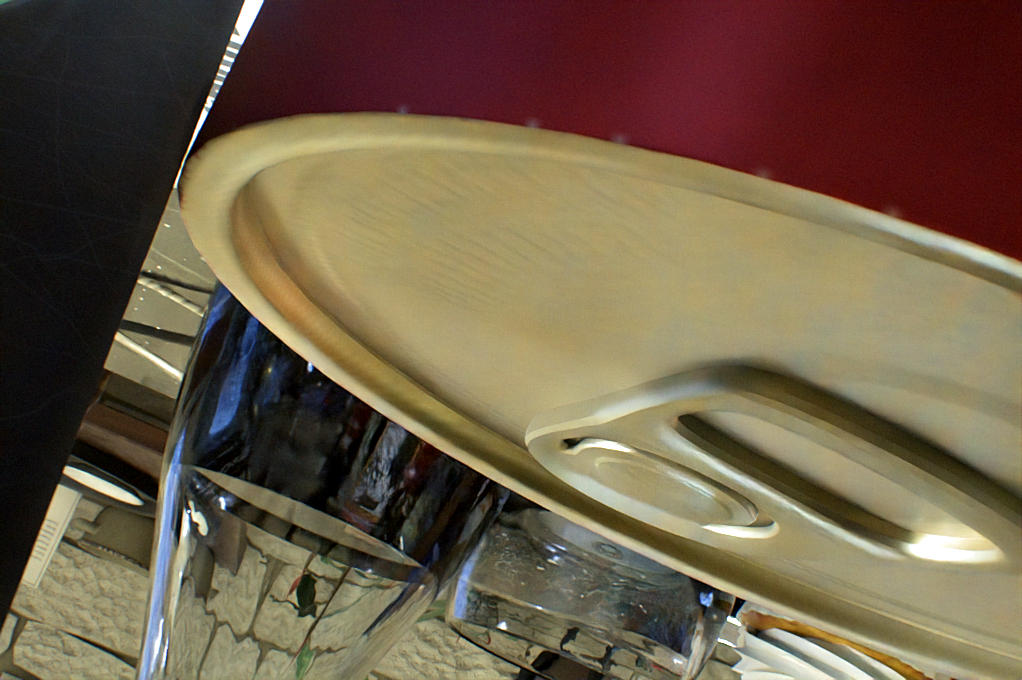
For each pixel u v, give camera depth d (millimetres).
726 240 91
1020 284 76
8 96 95
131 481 2415
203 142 101
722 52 79
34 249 85
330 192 108
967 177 75
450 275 113
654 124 79
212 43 114
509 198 97
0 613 66
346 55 90
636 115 79
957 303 87
